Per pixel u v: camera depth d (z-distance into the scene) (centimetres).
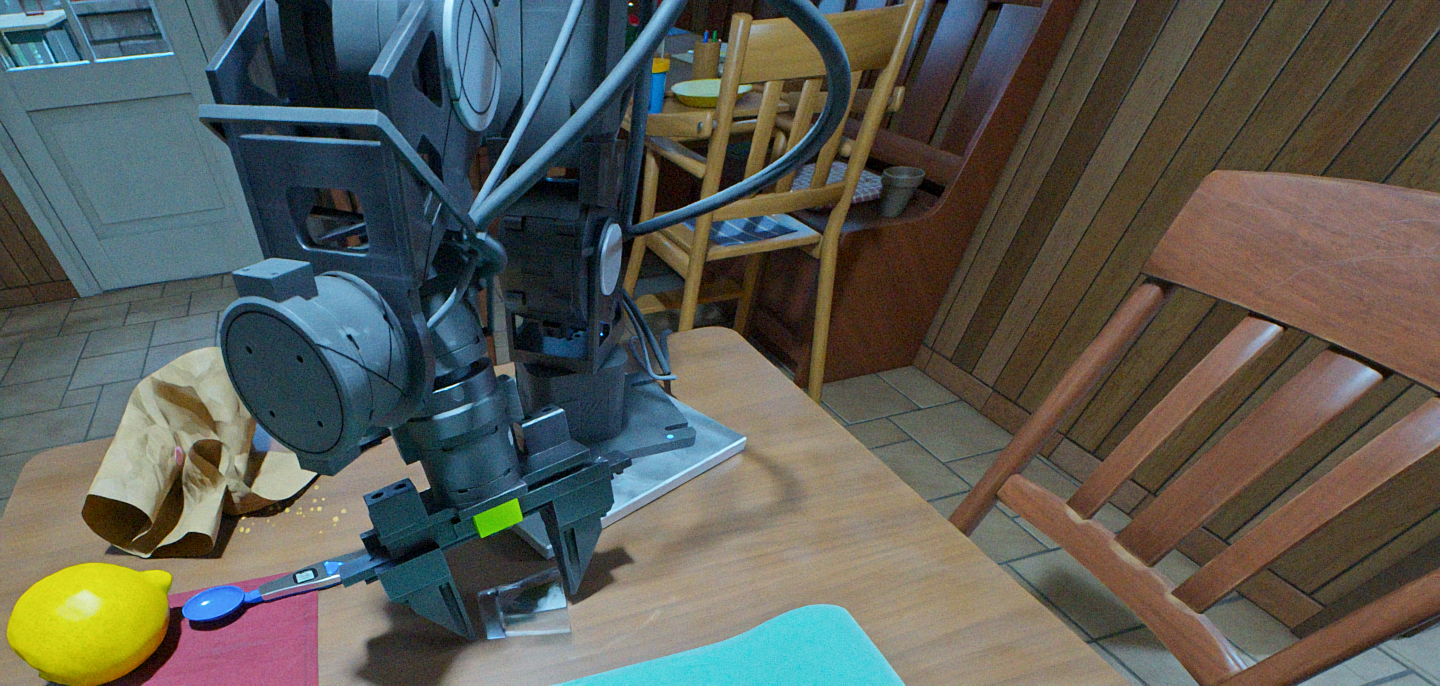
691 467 50.2
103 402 215.2
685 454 51.3
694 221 136.0
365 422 23.6
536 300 41.0
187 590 45.6
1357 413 113.8
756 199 115.6
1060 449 167.1
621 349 47.7
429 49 20.0
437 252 25.5
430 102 20.3
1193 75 123.3
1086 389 62.6
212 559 47.7
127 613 37.0
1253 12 113.4
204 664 40.8
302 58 21.1
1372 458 44.7
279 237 23.5
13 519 52.0
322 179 21.2
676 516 48.5
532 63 33.2
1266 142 116.0
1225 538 137.6
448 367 28.4
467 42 20.7
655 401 54.9
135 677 40.4
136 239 267.0
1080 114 143.2
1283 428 49.3
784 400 58.5
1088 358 60.9
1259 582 133.6
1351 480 45.7
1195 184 127.1
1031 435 66.9
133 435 45.6
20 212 249.0
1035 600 41.4
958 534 45.8
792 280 191.7
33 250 259.4
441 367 28.3
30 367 234.8
